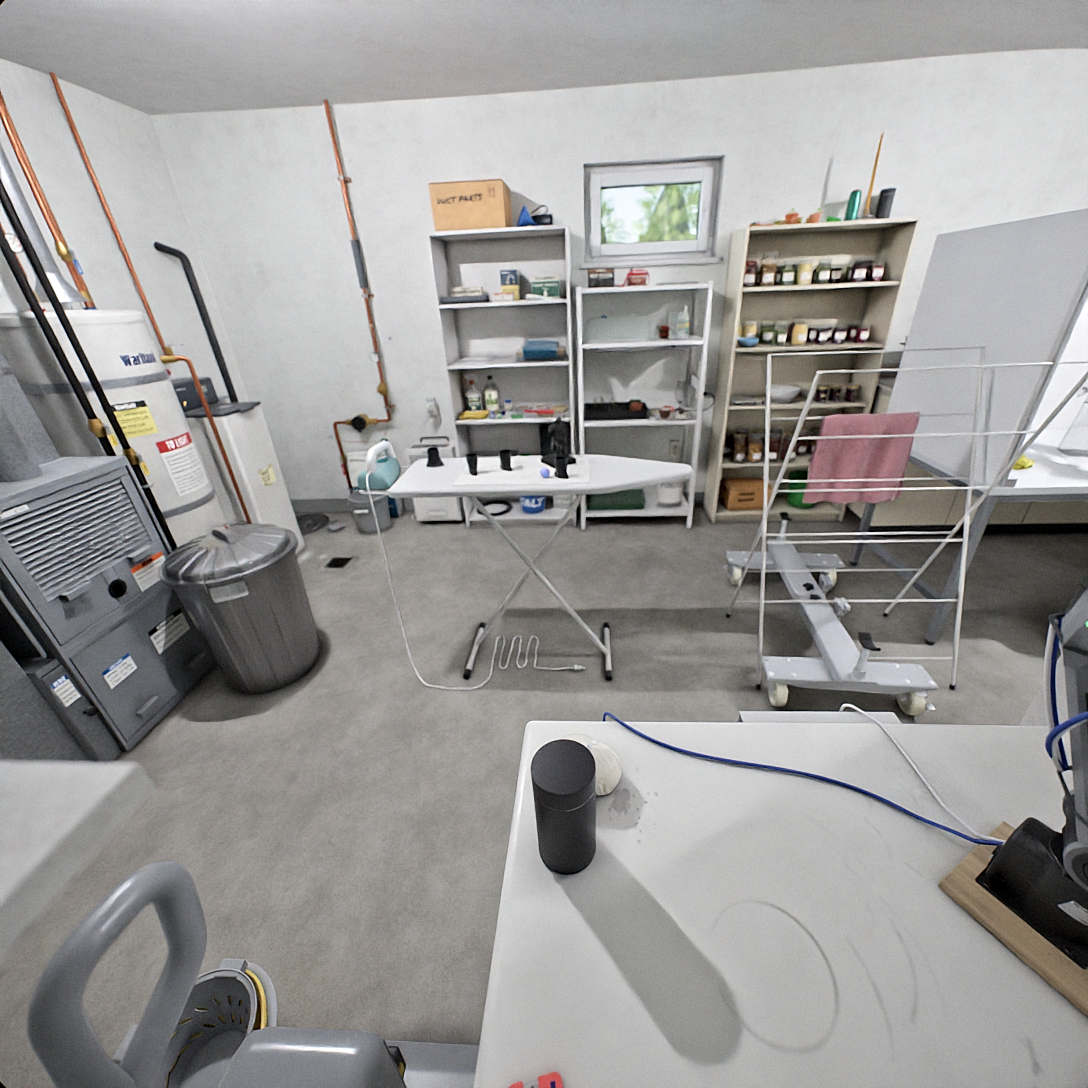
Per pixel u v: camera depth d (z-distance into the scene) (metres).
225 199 2.902
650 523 3.425
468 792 1.626
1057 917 0.496
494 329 3.155
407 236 2.938
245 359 3.336
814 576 2.726
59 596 1.595
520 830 0.640
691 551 3.043
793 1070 0.436
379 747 1.804
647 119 2.620
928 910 0.540
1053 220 1.573
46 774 0.215
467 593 2.721
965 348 1.776
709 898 0.559
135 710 1.850
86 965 0.335
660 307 3.047
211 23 1.880
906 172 2.668
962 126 2.570
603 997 0.484
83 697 1.678
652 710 1.913
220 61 2.169
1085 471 1.913
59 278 1.946
